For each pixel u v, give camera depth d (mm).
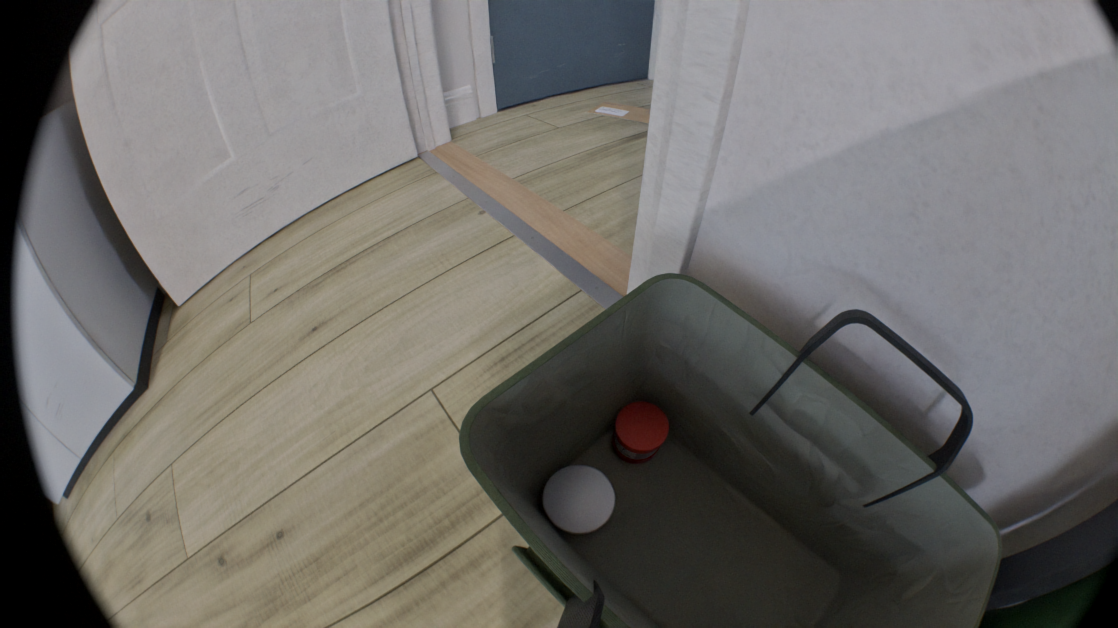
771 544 300
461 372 450
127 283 312
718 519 325
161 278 404
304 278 559
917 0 86
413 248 618
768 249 271
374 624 219
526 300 540
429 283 558
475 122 1072
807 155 203
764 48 180
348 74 595
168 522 180
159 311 453
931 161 136
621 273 586
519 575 287
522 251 616
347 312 508
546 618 257
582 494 313
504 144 933
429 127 875
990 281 130
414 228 661
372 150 764
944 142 123
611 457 376
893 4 99
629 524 324
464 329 498
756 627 235
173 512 198
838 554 253
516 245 627
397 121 769
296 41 441
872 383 242
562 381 235
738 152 245
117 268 273
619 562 296
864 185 182
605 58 1307
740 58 197
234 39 314
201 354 410
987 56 71
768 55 181
